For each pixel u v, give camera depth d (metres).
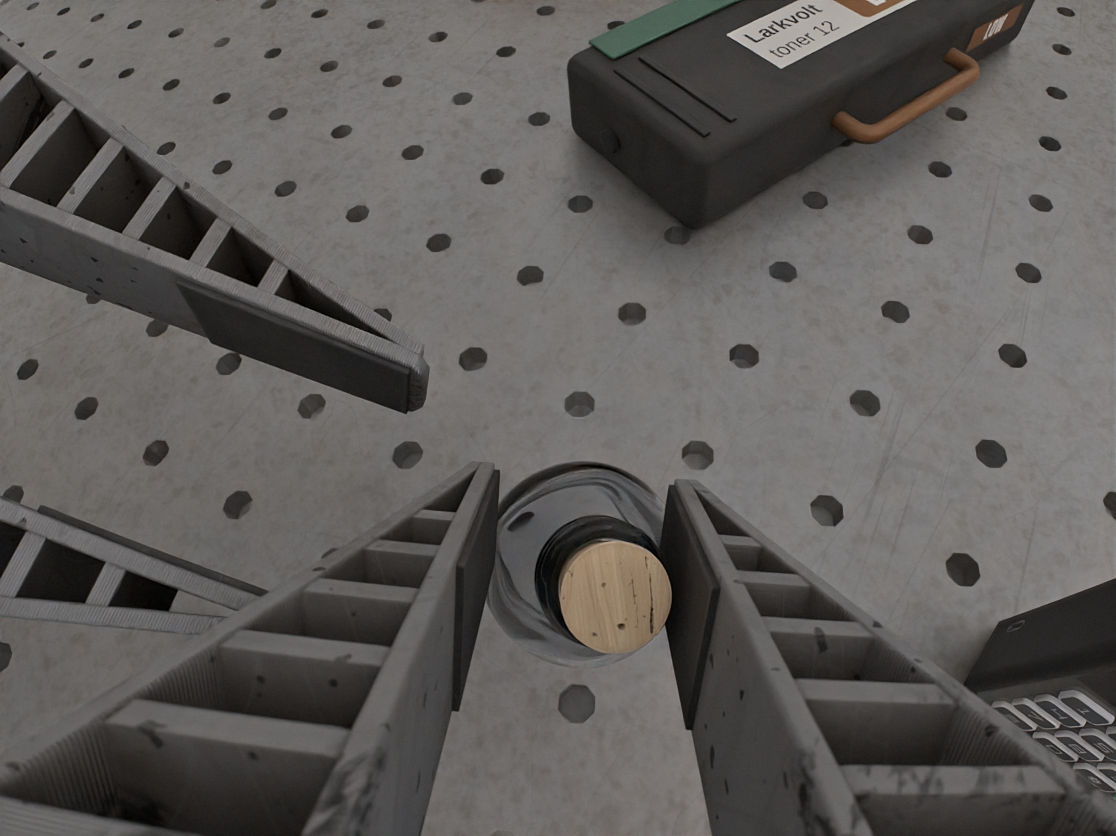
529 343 0.271
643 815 0.187
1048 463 0.226
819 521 0.237
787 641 0.063
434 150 0.335
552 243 0.296
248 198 0.331
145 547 0.076
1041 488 0.222
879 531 0.221
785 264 0.282
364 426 0.259
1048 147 0.311
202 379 0.277
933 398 0.243
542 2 0.397
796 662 0.064
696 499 0.099
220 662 0.053
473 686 0.209
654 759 0.194
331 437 0.258
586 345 0.268
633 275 0.283
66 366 0.289
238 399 0.271
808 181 0.302
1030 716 0.166
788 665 0.064
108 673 0.219
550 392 0.259
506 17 0.391
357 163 0.336
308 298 0.097
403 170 0.330
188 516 0.246
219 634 0.053
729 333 0.265
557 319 0.276
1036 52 0.341
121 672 0.219
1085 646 0.135
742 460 0.238
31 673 0.221
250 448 0.259
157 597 0.087
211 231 0.091
